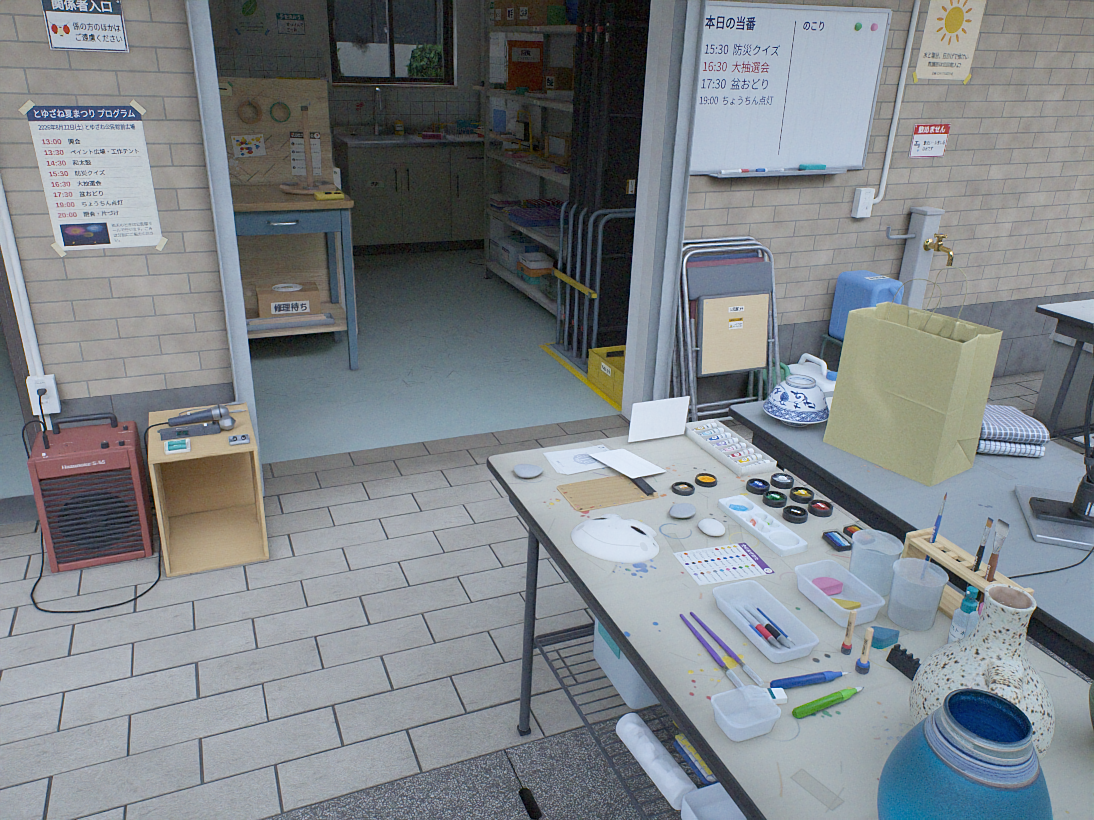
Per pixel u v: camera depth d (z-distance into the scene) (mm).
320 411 3892
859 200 3760
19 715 2129
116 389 2913
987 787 853
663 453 1964
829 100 3542
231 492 3034
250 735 2082
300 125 4352
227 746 2049
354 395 4080
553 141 5895
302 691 2224
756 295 3531
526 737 2098
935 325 1843
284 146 4359
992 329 1746
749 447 1975
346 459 3455
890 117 3701
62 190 2641
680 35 3204
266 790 1933
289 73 6544
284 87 4261
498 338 4939
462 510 3104
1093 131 4176
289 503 3116
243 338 2921
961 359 1667
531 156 5636
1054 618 1365
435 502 3152
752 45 3320
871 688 1258
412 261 6610
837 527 1680
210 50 2576
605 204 4343
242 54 6382
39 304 2733
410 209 6685
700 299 3442
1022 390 4403
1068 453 1935
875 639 1337
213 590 2617
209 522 2956
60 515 2628
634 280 3694
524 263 5657
